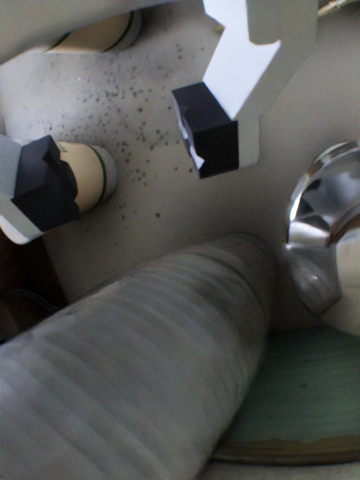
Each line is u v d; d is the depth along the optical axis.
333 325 0.070
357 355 0.147
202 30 0.177
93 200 0.234
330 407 0.118
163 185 0.233
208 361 0.088
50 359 0.068
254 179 0.197
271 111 0.176
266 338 0.219
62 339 0.075
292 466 0.104
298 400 0.136
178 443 0.066
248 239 0.196
